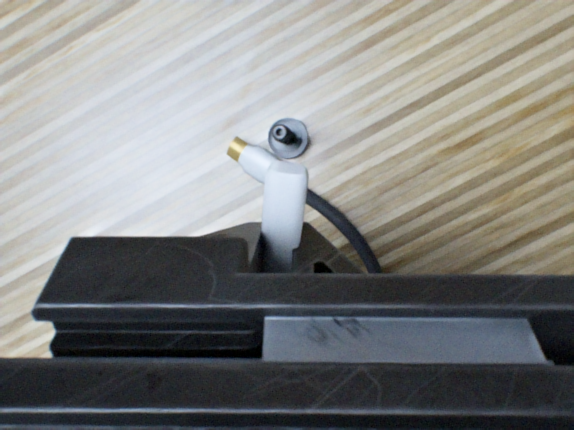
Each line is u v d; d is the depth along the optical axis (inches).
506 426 2.47
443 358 2.77
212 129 8.51
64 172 8.76
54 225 8.88
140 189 8.71
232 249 3.33
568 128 8.15
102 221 8.82
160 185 8.68
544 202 8.31
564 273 8.42
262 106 8.42
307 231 5.09
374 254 8.58
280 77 8.35
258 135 8.48
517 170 8.28
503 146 8.25
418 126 8.30
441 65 8.16
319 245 4.90
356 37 8.20
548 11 7.97
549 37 8.01
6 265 9.02
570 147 8.18
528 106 8.15
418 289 3.04
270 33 8.28
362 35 8.19
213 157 8.57
